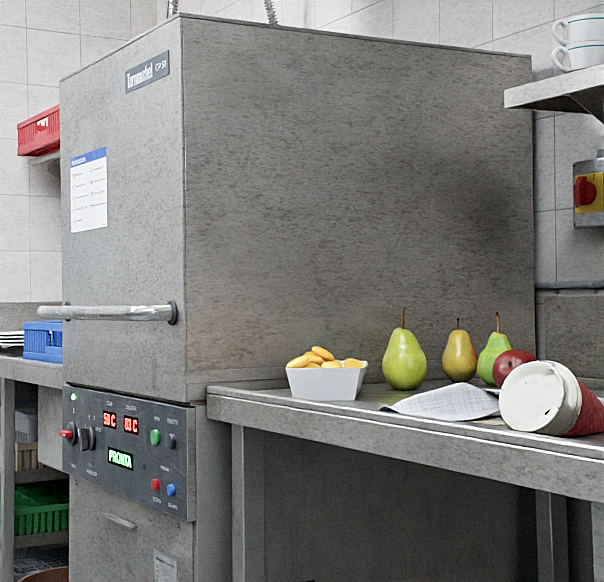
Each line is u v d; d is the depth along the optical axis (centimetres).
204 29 183.1
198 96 182.2
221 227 183.7
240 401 169.6
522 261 215.2
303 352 190.9
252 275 186.4
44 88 370.4
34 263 367.3
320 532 191.0
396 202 201.1
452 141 207.6
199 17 182.7
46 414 277.8
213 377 182.1
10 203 363.9
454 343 194.4
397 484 199.0
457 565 205.0
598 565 109.4
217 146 183.7
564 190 214.5
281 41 190.1
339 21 285.4
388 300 199.8
